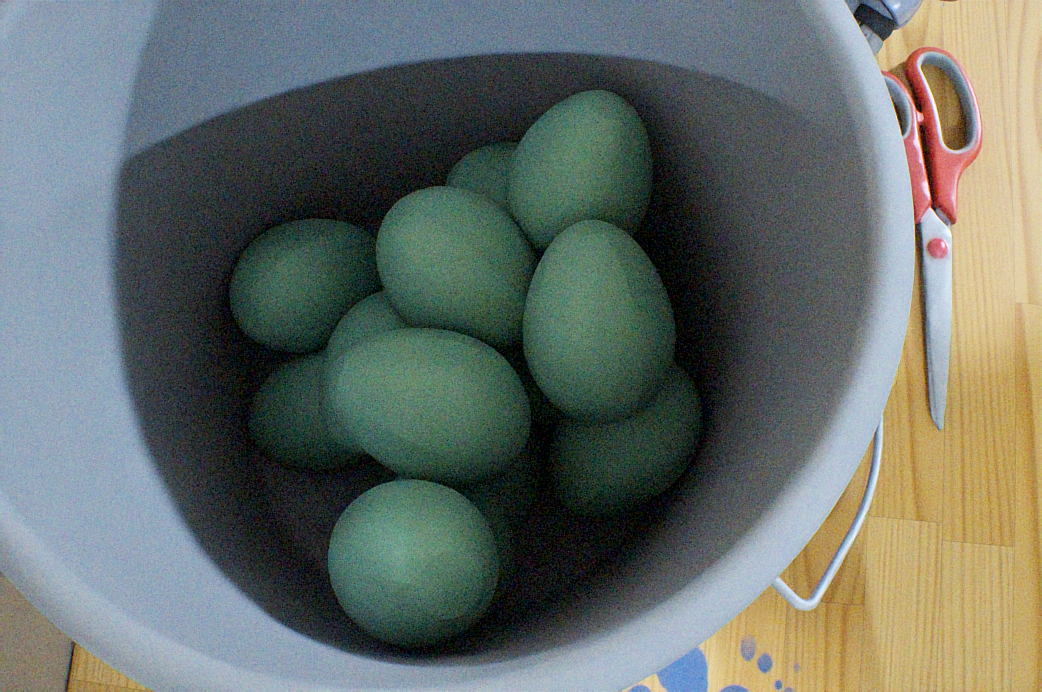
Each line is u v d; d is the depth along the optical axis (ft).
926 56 2.000
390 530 1.250
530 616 1.641
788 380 1.224
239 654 1.001
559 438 1.568
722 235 1.502
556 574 1.790
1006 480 1.832
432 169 1.834
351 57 1.539
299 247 1.625
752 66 1.238
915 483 1.832
